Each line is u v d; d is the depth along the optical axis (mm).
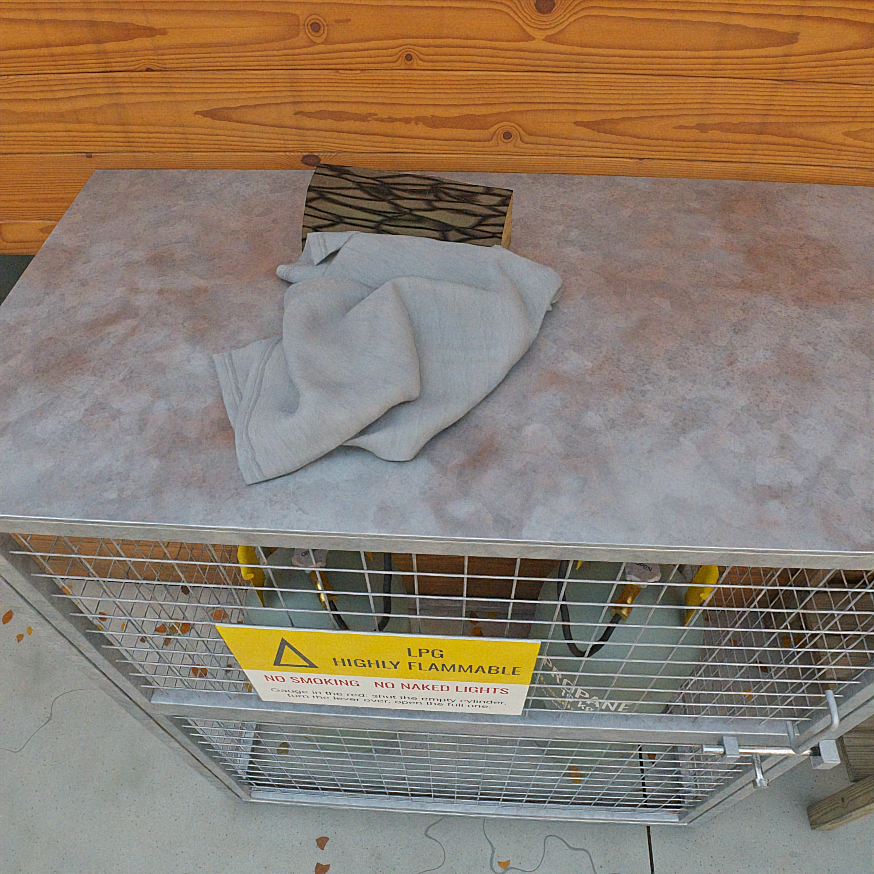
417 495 602
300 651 828
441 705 955
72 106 890
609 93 843
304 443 601
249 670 892
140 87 867
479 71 834
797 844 1539
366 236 766
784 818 1575
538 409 663
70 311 764
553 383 684
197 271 805
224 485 611
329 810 1607
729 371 692
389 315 657
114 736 1715
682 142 886
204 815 1600
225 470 622
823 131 860
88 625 864
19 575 724
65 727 1729
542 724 1018
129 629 1898
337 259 763
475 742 1702
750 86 824
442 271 740
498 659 812
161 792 1632
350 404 604
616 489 603
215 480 615
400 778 1651
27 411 670
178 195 910
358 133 904
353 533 579
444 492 604
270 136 913
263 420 618
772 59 797
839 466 615
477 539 575
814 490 599
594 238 835
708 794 1357
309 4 782
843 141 868
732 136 875
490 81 841
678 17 769
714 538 571
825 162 892
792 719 971
